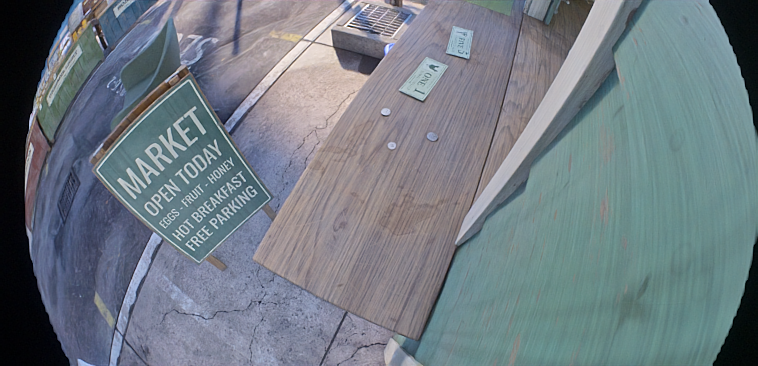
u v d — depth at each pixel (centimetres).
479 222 42.9
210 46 218.9
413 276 51.8
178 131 87.3
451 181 60.6
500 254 28.2
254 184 125.9
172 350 112.4
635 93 10.7
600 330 8.8
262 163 165.8
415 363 37.0
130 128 71.1
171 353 111.4
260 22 233.1
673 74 7.4
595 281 10.9
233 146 108.7
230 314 126.7
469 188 60.1
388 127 66.1
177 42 121.8
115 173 72.0
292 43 216.5
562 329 11.5
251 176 122.6
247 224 148.8
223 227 123.1
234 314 127.0
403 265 52.6
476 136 66.1
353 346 124.9
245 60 207.5
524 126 68.2
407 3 249.6
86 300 110.0
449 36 83.1
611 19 12.7
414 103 69.6
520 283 18.7
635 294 6.9
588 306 10.5
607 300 9.4
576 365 9.0
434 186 60.0
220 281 133.8
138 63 130.6
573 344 10.1
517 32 87.8
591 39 16.1
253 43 217.8
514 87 74.3
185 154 93.6
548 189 20.9
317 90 192.5
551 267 15.6
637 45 10.8
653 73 9.1
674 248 5.8
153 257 135.0
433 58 77.7
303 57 208.2
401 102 69.6
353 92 192.3
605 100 15.7
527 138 28.8
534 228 20.6
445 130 66.4
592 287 10.9
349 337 126.8
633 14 11.1
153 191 88.4
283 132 176.1
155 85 110.6
